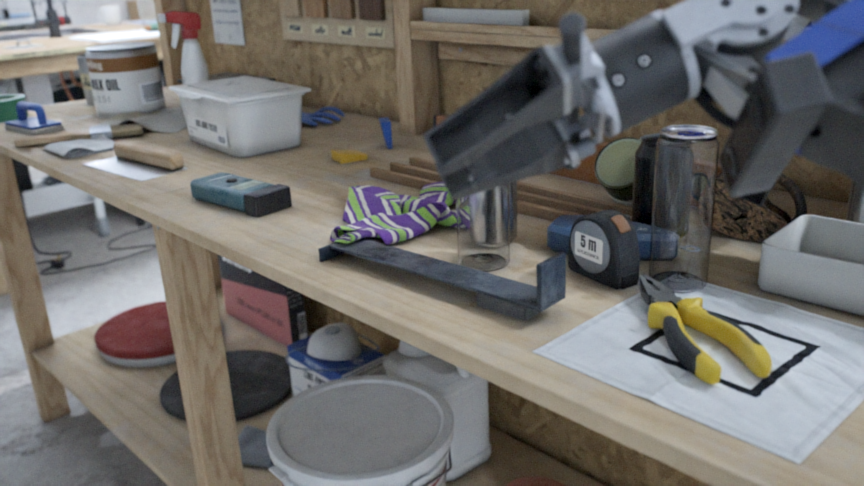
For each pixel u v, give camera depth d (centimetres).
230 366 194.0
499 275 85.3
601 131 46.5
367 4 159.3
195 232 103.3
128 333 207.3
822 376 62.9
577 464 153.6
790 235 82.5
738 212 91.1
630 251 79.8
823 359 65.4
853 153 40.2
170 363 200.0
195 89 147.3
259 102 138.4
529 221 101.5
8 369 247.2
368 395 135.0
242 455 159.3
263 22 191.8
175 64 219.2
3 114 183.2
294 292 199.7
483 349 69.7
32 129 166.6
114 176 132.2
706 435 56.2
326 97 181.3
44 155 149.2
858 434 55.6
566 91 42.6
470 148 44.0
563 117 45.3
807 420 57.3
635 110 45.4
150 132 165.2
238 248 96.7
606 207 102.3
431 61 150.2
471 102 44.3
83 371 198.1
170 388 185.2
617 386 62.8
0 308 292.0
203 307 128.2
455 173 49.1
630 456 143.0
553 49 42.3
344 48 171.6
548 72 42.1
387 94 165.2
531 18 132.7
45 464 199.1
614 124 45.6
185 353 128.0
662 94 45.2
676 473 136.4
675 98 45.8
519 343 70.5
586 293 79.9
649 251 86.3
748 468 52.6
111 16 389.4
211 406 133.6
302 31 180.0
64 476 194.1
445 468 126.3
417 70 148.2
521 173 50.3
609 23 122.1
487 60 139.9
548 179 119.3
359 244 91.2
